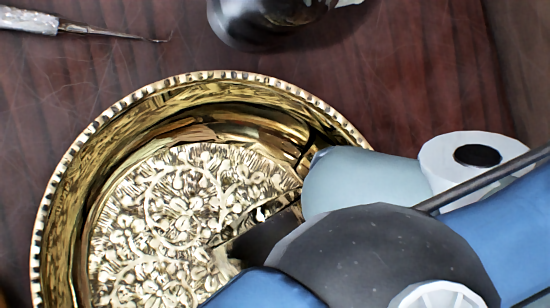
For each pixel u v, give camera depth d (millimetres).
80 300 468
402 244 162
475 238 172
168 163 486
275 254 172
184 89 468
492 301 164
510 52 537
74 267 468
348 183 252
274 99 481
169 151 487
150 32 491
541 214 176
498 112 533
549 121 518
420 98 523
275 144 497
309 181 258
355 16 518
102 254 475
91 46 484
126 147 477
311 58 510
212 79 466
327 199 253
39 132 474
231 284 166
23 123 473
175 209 485
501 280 169
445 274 160
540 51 513
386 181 251
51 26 471
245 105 485
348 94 514
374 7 521
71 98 479
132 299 476
